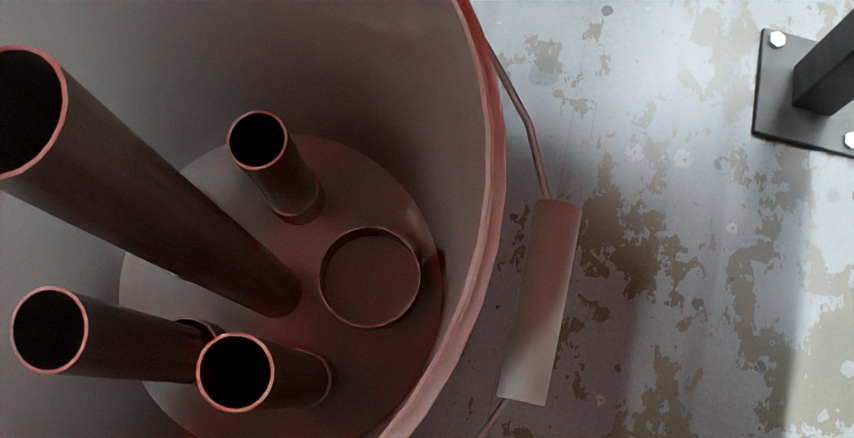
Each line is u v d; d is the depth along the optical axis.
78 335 0.431
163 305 0.614
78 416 0.456
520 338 0.345
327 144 0.640
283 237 0.625
